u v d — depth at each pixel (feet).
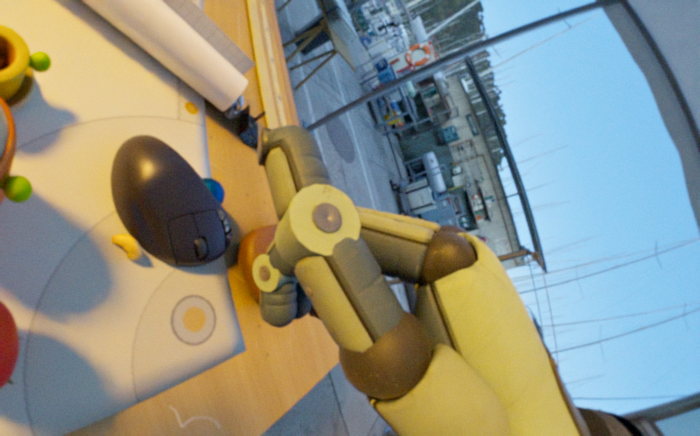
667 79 2.992
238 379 0.696
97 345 0.402
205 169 0.823
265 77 1.279
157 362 0.509
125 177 0.512
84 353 0.371
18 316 0.278
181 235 0.608
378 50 25.180
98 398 0.360
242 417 0.652
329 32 5.140
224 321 0.728
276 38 1.557
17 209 0.316
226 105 0.871
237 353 0.728
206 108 0.885
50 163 0.391
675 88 2.821
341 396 4.850
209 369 0.627
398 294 9.834
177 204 0.588
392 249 0.172
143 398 0.444
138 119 0.623
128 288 0.507
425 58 19.262
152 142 0.576
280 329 0.927
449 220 17.382
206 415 0.562
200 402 0.564
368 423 5.352
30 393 0.250
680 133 2.977
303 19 9.432
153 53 0.641
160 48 0.627
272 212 1.089
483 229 17.984
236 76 0.837
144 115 0.643
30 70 0.327
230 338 0.725
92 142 0.491
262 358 0.807
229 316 0.750
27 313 0.295
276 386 0.813
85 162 0.469
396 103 19.589
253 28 1.287
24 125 0.337
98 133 0.508
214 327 0.690
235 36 1.146
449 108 17.559
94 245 0.458
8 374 0.185
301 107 7.032
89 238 0.451
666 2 2.209
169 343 0.555
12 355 0.198
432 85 18.058
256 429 0.674
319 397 4.286
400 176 17.093
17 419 0.209
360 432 4.962
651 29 2.861
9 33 0.238
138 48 0.640
